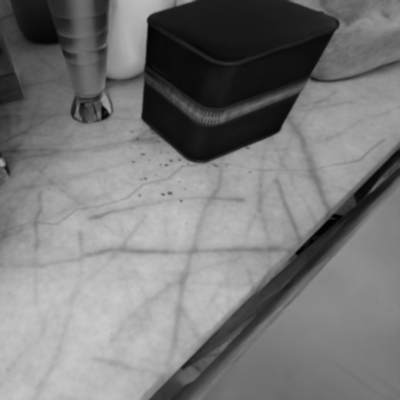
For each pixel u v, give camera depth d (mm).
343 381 78
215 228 135
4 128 188
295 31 117
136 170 159
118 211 144
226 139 148
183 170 157
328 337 85
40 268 130
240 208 140
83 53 149
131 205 146
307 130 167
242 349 86
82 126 184
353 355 82
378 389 77
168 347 108
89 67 156
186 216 140
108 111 183
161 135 169
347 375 79
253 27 121
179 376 765
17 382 105
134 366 105
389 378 78
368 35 163
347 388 78
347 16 160
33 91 210
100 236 137
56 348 110
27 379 105
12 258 134
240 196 144
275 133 163
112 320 115
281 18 124
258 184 147
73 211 146
